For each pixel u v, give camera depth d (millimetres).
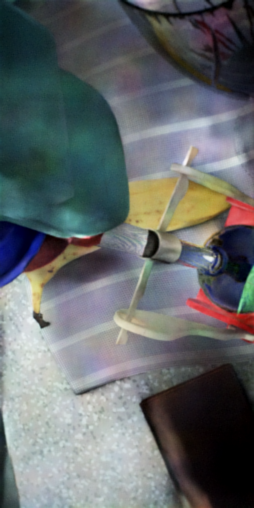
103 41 458
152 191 401
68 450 458
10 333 479
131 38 450
